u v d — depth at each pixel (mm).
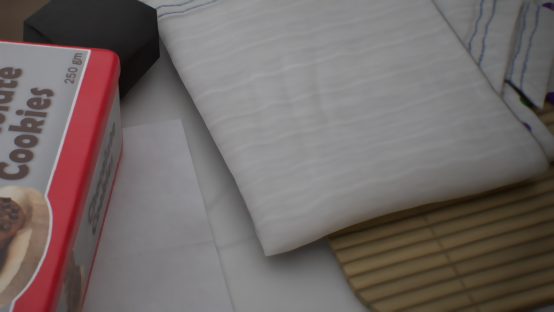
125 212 470
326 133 467
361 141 463
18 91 448
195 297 442
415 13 515
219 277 448
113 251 457
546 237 454
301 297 443
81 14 500
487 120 469
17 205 410
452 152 455
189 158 489
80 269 428
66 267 400
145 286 446
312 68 494
